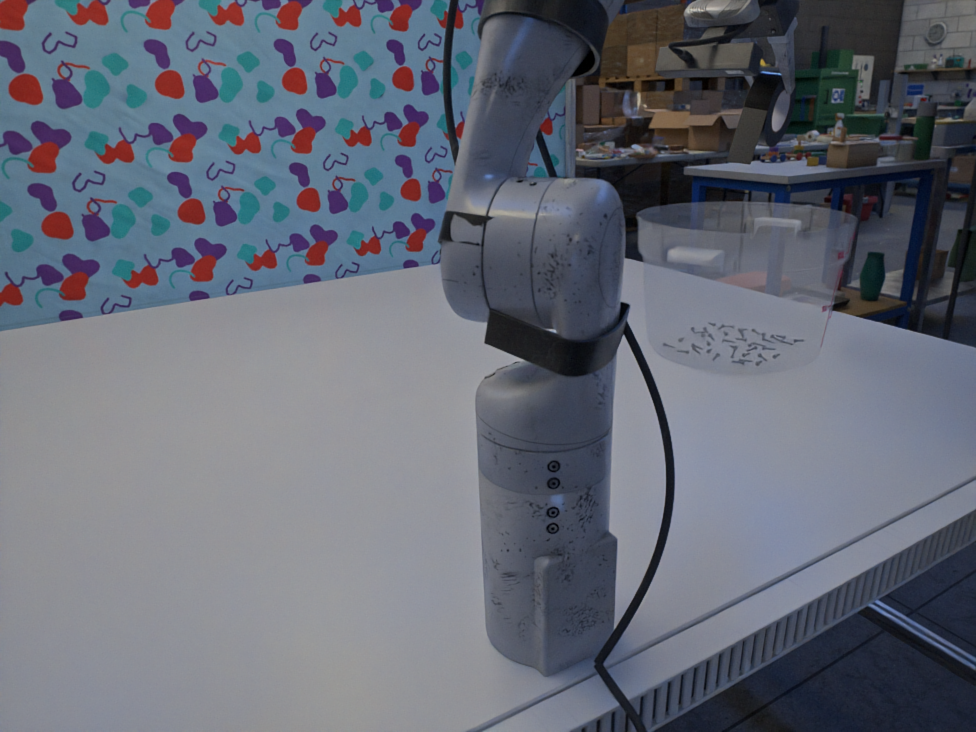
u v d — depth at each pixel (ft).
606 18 1.407
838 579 1.886
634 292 4.758
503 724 1.481
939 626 5.047
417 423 2.899
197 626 1.781
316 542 2.120
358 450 2.687
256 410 3.079
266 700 1.548
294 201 5.098
